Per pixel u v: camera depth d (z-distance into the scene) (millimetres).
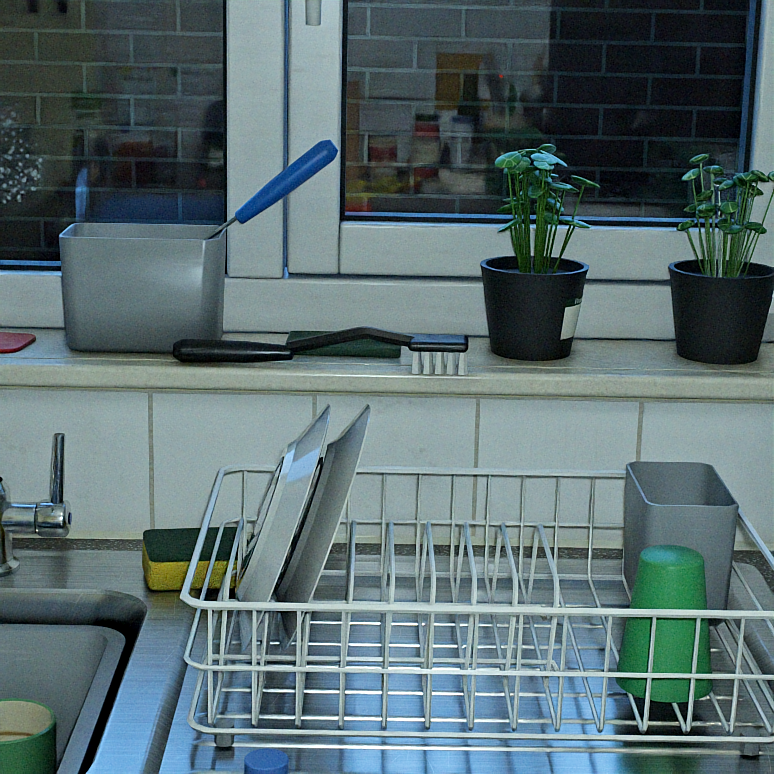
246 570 1204
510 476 1541
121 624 1410
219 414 1525
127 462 1536
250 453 1534
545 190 1513
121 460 1535
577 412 1526
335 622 1371
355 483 1542
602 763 1138
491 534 1555
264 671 1223
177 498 1544
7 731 1370
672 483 1405
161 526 1551
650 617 1183
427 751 1150
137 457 1534
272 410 1524
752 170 1525
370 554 1522
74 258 1510
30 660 1394
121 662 1416
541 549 1544
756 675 1119
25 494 1542
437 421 1527
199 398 1521
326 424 1204
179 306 1523
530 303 1522
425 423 1528
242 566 1271
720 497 1352
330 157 1524
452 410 1525
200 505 1546
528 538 1557
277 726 1183
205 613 1386
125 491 1543
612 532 1556
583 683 1220
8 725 1369
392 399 1522
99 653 1389
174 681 1244
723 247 1545
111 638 1379
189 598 1108
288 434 1530
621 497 1547
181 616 1362
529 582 1347
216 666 1115
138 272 1514
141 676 1246
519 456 1536
